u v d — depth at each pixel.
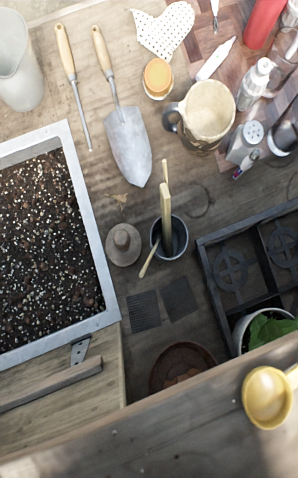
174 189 0.690
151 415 0.221
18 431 0.406
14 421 0.432
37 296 0.703
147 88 0.674
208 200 0.689
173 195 0.689
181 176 0.694
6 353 0.645
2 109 0.700
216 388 0.224
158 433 0.220
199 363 0.650
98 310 0.706
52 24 0.725
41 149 0.724
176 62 0.722
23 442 0.381
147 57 0.721
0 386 0.554
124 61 0.719
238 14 0.738
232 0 0.742
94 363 0.479
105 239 0.674
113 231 0.658
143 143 0.686
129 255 0.653
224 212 0.688
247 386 0.212
